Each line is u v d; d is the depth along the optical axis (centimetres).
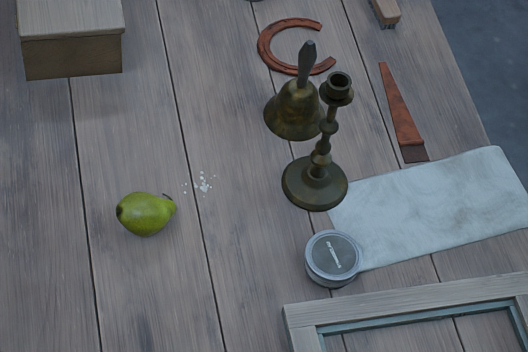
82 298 124.8
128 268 128.1
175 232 132.1
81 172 136.4
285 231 133.9
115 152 138.9
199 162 139.3
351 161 142.3
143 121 142.7
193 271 128.8
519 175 242.9
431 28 160.1
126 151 139.2
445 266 133.2
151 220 126.7
